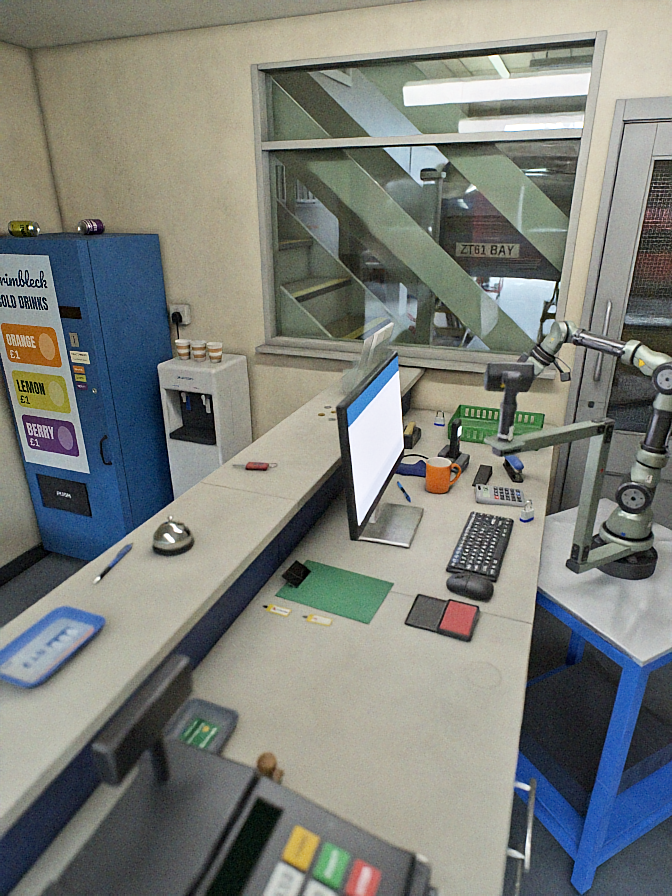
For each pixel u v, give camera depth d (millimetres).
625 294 2147
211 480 1490
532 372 1153
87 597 1052
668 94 1888
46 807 829
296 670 1155
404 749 987
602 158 2016
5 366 2684
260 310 2716
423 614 1304
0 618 2673
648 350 1413
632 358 1433
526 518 1676
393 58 2149
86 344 2461
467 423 2416
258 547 1220
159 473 2992
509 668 1157
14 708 822
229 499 1395
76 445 2706
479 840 846
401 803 899
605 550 1492
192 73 2424
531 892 1603
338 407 1284
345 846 697
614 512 1552
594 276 2147
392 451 1708
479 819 875
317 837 695
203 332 2876
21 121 2660
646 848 1710
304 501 1425
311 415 1938
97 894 614
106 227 2856
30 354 2597
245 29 2285
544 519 1697
